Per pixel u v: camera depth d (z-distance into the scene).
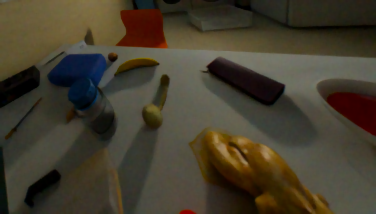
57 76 0.399
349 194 0.140
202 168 0.183
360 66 0.260
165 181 0.180
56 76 0.400
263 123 0.213
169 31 1.653
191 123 0.237
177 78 0.341
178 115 0.255
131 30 1.063
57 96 0.384
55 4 0.834
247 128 0.212
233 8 1.505
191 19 1.675
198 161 0.190
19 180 0.219
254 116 0.225
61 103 0.355
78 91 0.226
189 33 1.485
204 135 0.217
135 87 0.346
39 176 0.218
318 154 0.170
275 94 0.236
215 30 1.412
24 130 0.305
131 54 0.501
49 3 0.796
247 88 0.258
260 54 0.350
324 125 0.194
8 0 0.587
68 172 0.214
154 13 0.881
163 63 0.408
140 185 0.182
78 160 0.226
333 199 0.140
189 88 0.305
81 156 0.230
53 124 0.301
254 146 0.164
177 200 0.163
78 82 0.249
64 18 0.871
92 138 0.253
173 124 0.243
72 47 0.597
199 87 0.301
